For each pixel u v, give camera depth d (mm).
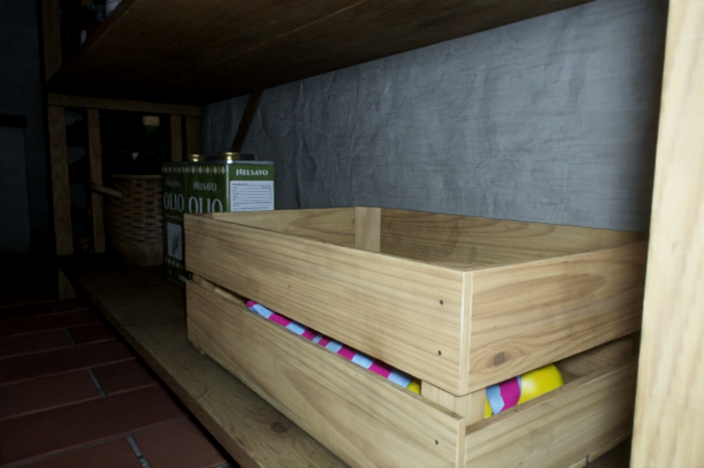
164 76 1036
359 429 370
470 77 709
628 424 424
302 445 421
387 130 854
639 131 537
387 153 858
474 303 289
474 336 292
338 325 383
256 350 501
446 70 743
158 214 1176
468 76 712
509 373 316
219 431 457
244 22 654
